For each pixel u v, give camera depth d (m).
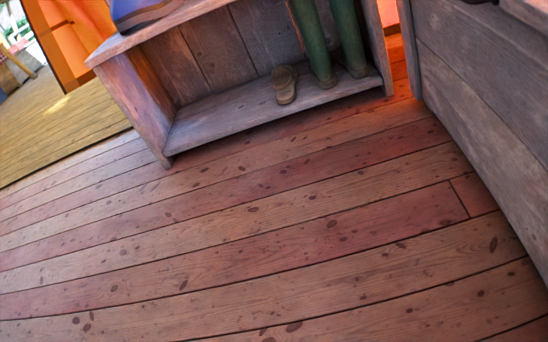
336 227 0.744
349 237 0.713
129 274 0.858
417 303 0.560
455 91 0.654
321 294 0.640
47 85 3.673
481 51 0.484
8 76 4.907
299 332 0.599
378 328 0.554
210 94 1.321
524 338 0.442
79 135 1.793
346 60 1.038
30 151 2.005
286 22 1.147
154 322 0.719
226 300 0.703
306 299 0.644
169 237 0.909
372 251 0.669
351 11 0.878
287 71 1.195
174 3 0.874
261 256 0.758
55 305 0.865
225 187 0.980
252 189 0.932
